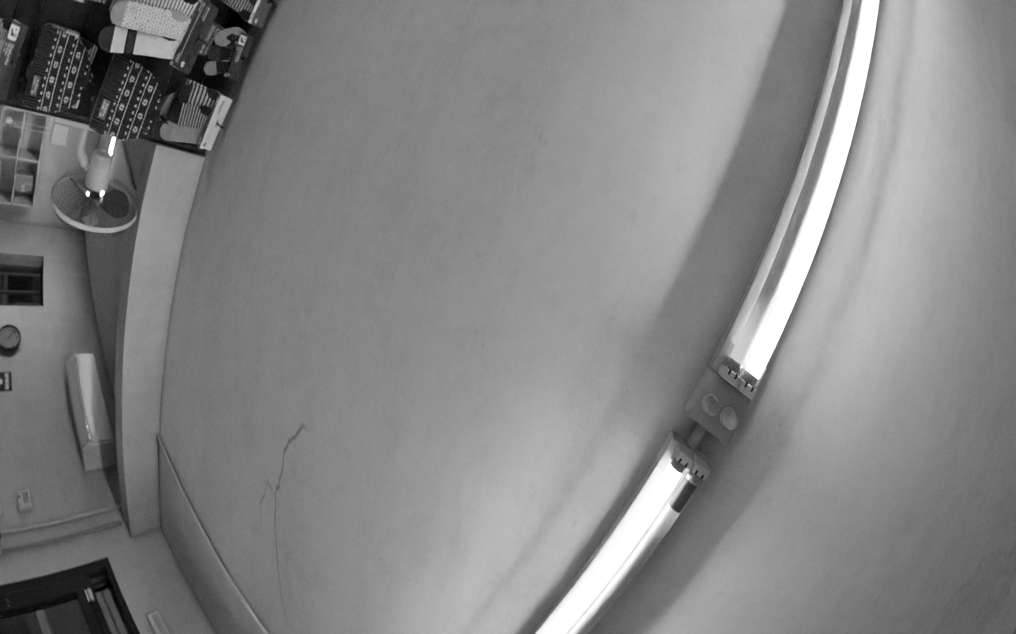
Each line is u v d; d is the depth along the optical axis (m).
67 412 1.295
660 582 0.644
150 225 1.047
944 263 0.454
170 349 1.273
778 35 0.584
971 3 0.343
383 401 0.849
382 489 0.851
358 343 0.874
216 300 1.109
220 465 1.117
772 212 0.599
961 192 0.428
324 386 0.912
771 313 0.563
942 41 0.417
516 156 0.756
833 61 0.512
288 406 0.963
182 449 1.250
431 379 0.808
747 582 0.585
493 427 0.761
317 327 0.922
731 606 0.591
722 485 0.616
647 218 0.674
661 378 0.661
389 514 0.845
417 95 0.836
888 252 0.512
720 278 0.630
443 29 0.820
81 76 0.512
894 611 0.436
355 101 0.900
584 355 0.707
